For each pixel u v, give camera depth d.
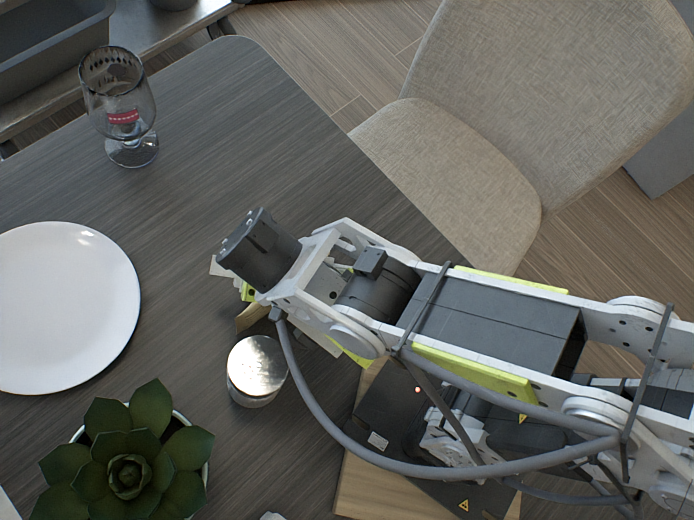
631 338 0.370
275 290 0.491
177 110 0.817
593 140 1.086
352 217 0.812
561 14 1.016
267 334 0.734
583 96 1.065
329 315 0.435
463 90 1.199
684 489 0.346
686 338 0.340
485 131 1.239
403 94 1.278
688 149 1.663
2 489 0.622
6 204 0.727
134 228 0.747
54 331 0.680
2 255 0.693
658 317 0.345
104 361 0.669
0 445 0.636
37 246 0.707
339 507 0.664
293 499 0.674
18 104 1.382
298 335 0.520
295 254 0.506
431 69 1.195
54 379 0.656
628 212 1.840
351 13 1.899
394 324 0.441
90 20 1.336
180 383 0.694
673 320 0.341
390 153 1.190
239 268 0.500
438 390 0.684
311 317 0.461
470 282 0.420
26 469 0.633
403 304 0.446
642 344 0.369
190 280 0.738
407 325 0.419
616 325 0.367
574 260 1.741
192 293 0.733
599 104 1.052
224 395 0.699
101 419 0.538
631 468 0.364
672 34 0.932
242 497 0.665
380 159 1.181
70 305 0.693
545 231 1.756
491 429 0.509
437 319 0.411
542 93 1.110
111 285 0.709
